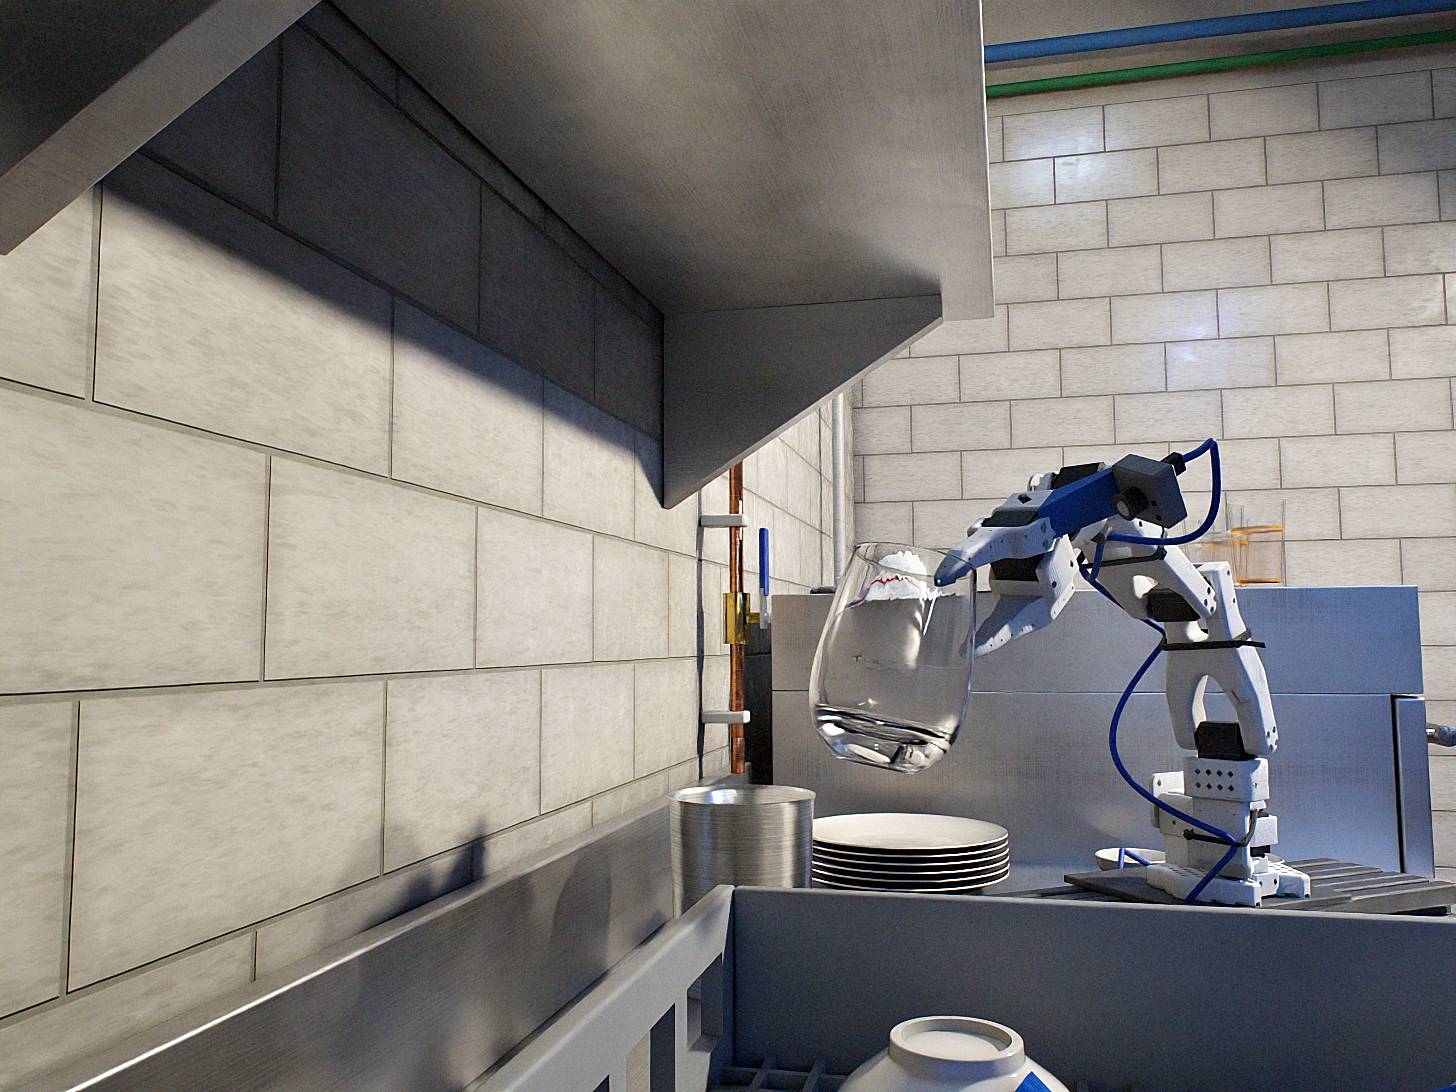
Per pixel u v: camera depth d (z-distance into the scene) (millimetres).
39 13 341
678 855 783
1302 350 2225
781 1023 631
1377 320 2198
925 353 2395
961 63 609
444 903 610
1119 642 1234
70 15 338
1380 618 1177
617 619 934
